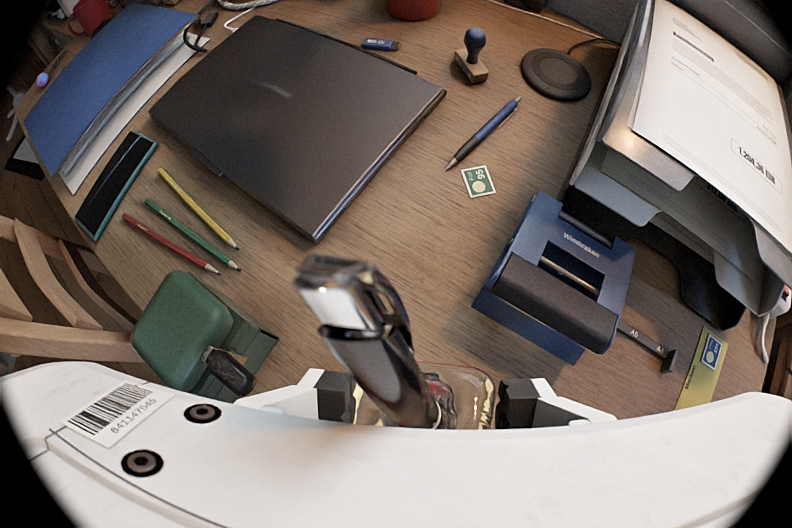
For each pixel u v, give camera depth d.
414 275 0.356
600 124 0.280
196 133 0.397
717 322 0.319
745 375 0.299
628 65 0.226
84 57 0.450
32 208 1.270
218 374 0.200
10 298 0.234
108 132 0.438
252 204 0.386
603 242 0.317
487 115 0.422
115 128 0.439
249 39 0.457
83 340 0.311
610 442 0.059
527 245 0.294
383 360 0.053
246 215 0.381
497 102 0.430
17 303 0.241
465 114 0.423
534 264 0.285
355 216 0.378
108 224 0.383
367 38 0.465
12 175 1.374
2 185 1.356
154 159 0.415
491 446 0.063
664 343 0.323
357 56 0.432
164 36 0.435
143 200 0.393
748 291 0.266
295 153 0.380
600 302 0.273
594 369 0.319
